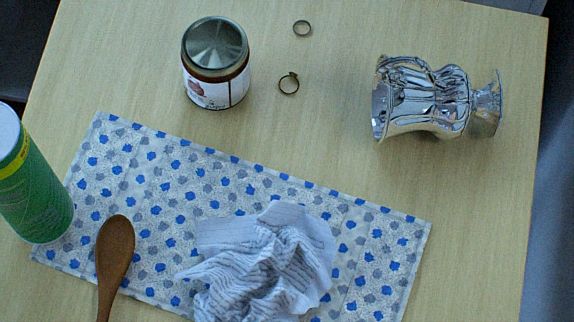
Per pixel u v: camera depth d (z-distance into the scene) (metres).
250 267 1.018
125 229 1.062
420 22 1.186
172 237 1.070
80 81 1.143
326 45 1.170
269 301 1.014
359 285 1.057
